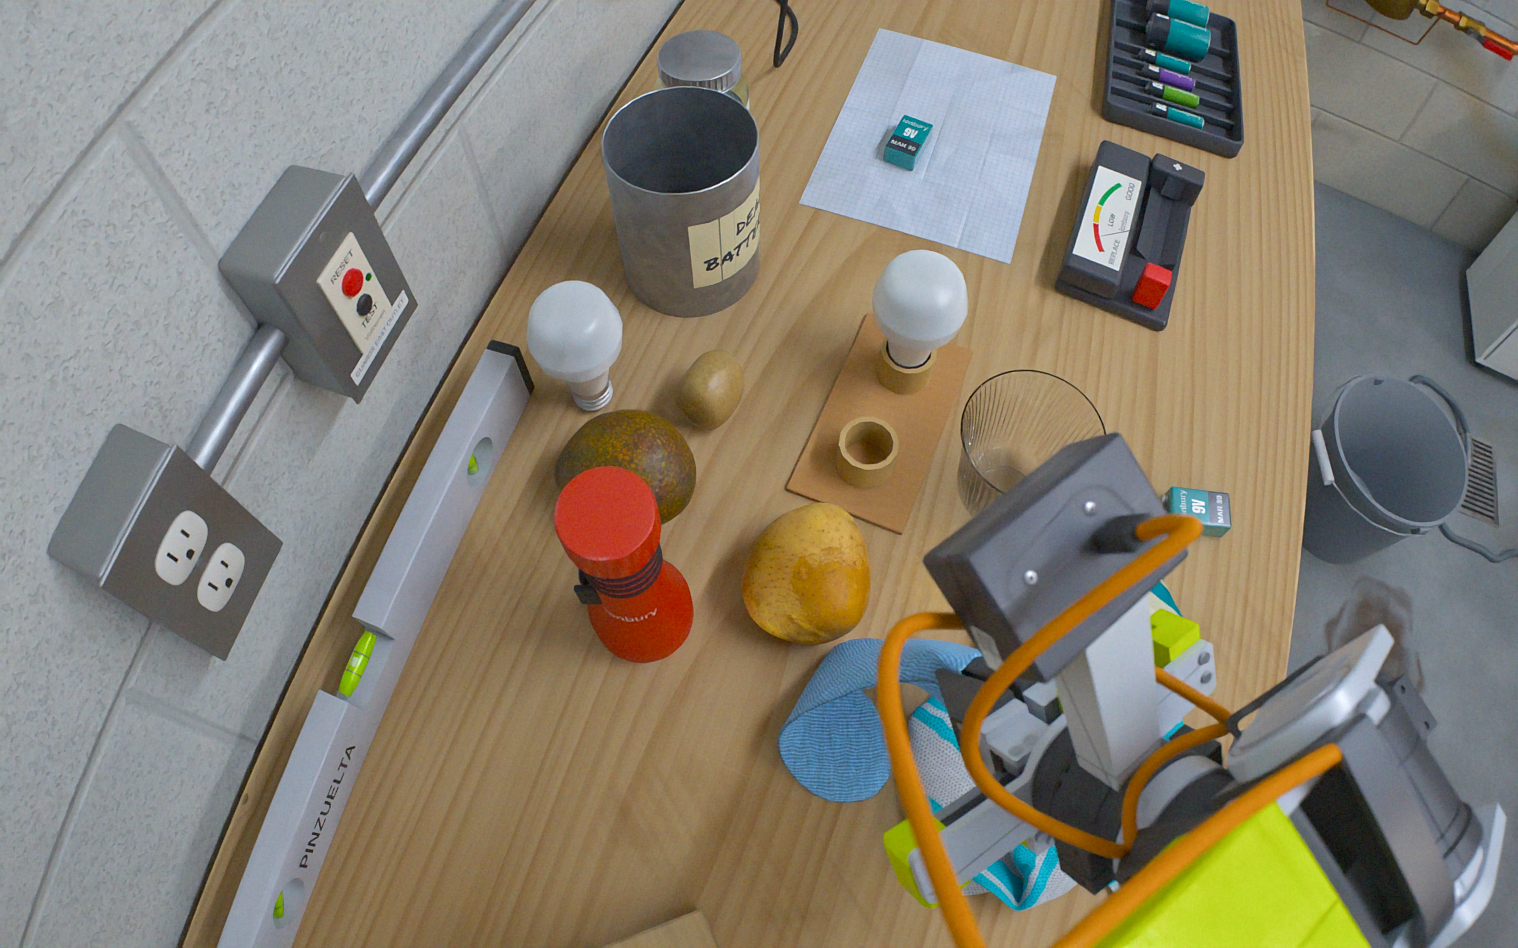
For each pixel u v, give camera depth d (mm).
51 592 355
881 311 570
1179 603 588
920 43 812
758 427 640
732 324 676
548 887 512
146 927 464
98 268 336
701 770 543
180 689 469
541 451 632
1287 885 187
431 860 516
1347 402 1456
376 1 454
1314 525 1482
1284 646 574
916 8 837
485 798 533
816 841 526
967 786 527
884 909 509
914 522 612
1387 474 1535
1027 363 664
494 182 659
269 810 475
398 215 556
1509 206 1713
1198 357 670
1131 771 316
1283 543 606
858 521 612
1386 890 199
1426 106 1621
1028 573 264
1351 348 1734
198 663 481
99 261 336
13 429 313
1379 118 1707
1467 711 1405
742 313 680
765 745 550
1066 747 347
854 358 660
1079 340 674
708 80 649
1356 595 1506
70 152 299
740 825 530
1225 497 601
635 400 649
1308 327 685
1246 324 684
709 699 562
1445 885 188
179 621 396
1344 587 1513
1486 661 1444
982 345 670
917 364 623
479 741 548
